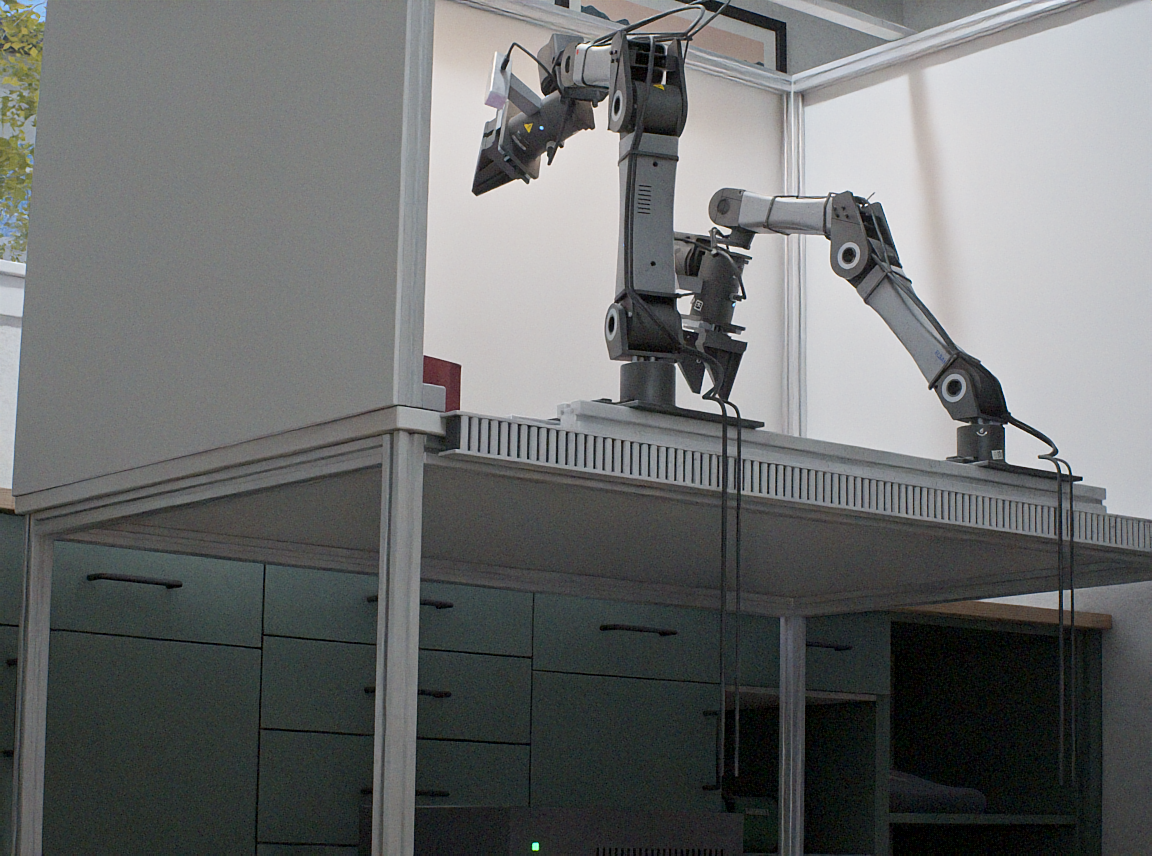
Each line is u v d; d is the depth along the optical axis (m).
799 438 2.727
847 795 4.273
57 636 3.247
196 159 2.764
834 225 3.214
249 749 3.413
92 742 3.257
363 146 2.472
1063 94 3.579
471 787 3.647
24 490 3.022
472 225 3.596
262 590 3.465
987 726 4.783
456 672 3.661
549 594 3.795
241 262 2.644
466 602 3.691
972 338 3.668
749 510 2.672
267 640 3.458
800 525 3.009
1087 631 4.631
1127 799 4.538
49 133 3.110
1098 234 3.489
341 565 3.314
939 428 3.699
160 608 3.355
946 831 4.830
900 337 3.128
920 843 4.883
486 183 3.140
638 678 3.903
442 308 3.539
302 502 2.889
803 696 3.837
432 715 3.621
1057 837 4.591
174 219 2.787
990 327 3.641
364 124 2.476
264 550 3.247
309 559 3.282
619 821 2.950
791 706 3.820
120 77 2.960
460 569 3.444
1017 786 4.694
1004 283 3.629
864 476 2.725
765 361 3.943
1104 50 3.522
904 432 3.759
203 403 2.670
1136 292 3.417
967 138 3.731
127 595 3.325
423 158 2.428
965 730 4.830
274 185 2.609
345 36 2.532
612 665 3.855
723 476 2.550
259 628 3.453
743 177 3.971
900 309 3.133
